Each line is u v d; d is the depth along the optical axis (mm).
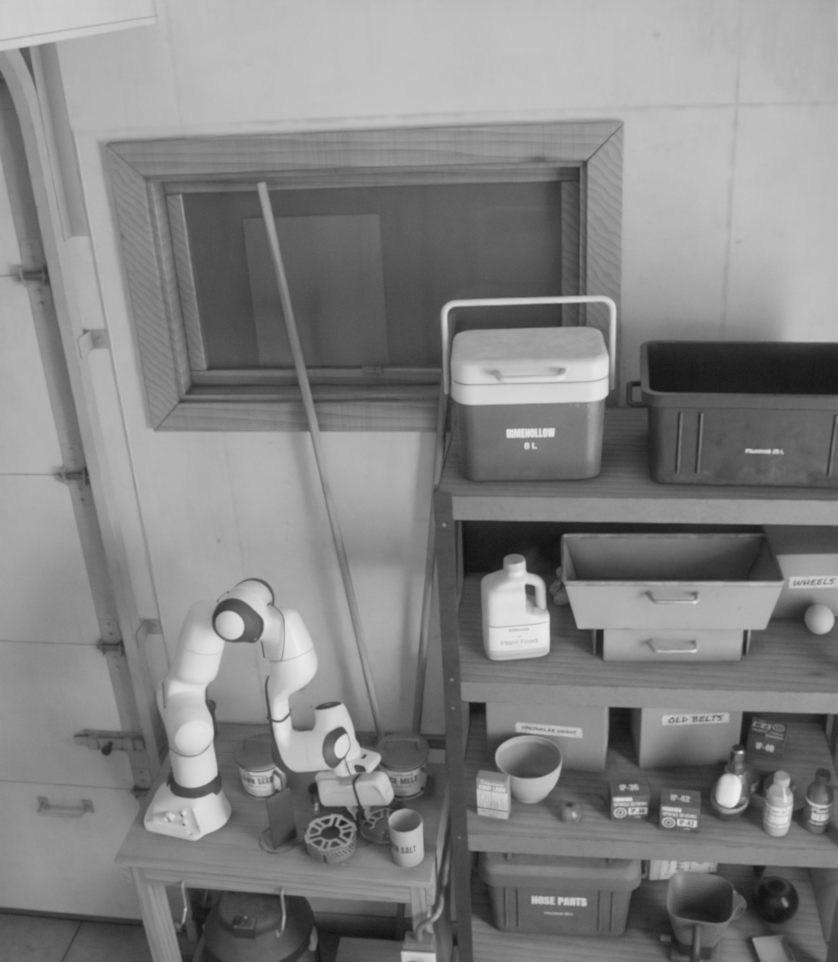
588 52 2256
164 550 2956
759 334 2470
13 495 2880
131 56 2387
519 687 2350
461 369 2107
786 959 2686
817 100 2233
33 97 2386
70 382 2706
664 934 2750
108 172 2512
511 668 2400
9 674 3160
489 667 2408
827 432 2048
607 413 2510
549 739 2709
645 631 2360
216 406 2720
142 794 3273
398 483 2767
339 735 2618
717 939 2632
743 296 2437
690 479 2147
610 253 2417
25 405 2754
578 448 2166
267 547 2906
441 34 2280
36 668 3134
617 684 2324
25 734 3258
